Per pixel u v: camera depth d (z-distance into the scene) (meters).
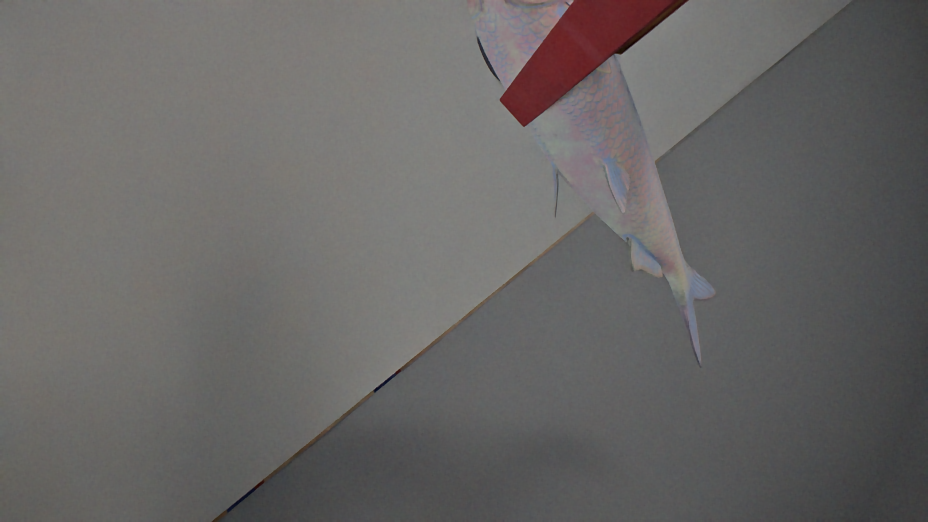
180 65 0.386
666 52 0.710
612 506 0.502
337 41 0.448
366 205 0.504
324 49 0.444
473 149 0.562
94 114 0.363
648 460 0.526
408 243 0.543
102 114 0.366
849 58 0.896
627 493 0.508
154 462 0.448
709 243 0.676
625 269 0.654
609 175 0.403
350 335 0.530
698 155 0.765
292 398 0.510
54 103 0.349
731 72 0.815
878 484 0.513
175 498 0.467
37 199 0.357
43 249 0.366
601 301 0.628
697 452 0.530
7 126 0.338
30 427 0.388
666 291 0.636
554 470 0.520
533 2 0.361
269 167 0.442
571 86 0.351
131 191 0.388
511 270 0.642
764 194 0.723
